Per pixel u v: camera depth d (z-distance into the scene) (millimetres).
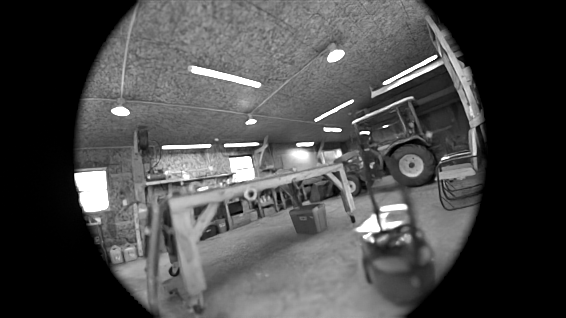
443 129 7837
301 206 3299
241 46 2116
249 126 4880
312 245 2253
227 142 5813
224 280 1782
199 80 2528
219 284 1706
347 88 4012
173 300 1465
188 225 1355
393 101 5754
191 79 2456
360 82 3851
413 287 778
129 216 3666
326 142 10350
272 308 1171
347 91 4172
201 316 1180
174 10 1430
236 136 5442
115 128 3064
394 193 3954
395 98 5487
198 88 2705
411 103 4046
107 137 3280
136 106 2653
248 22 1802
